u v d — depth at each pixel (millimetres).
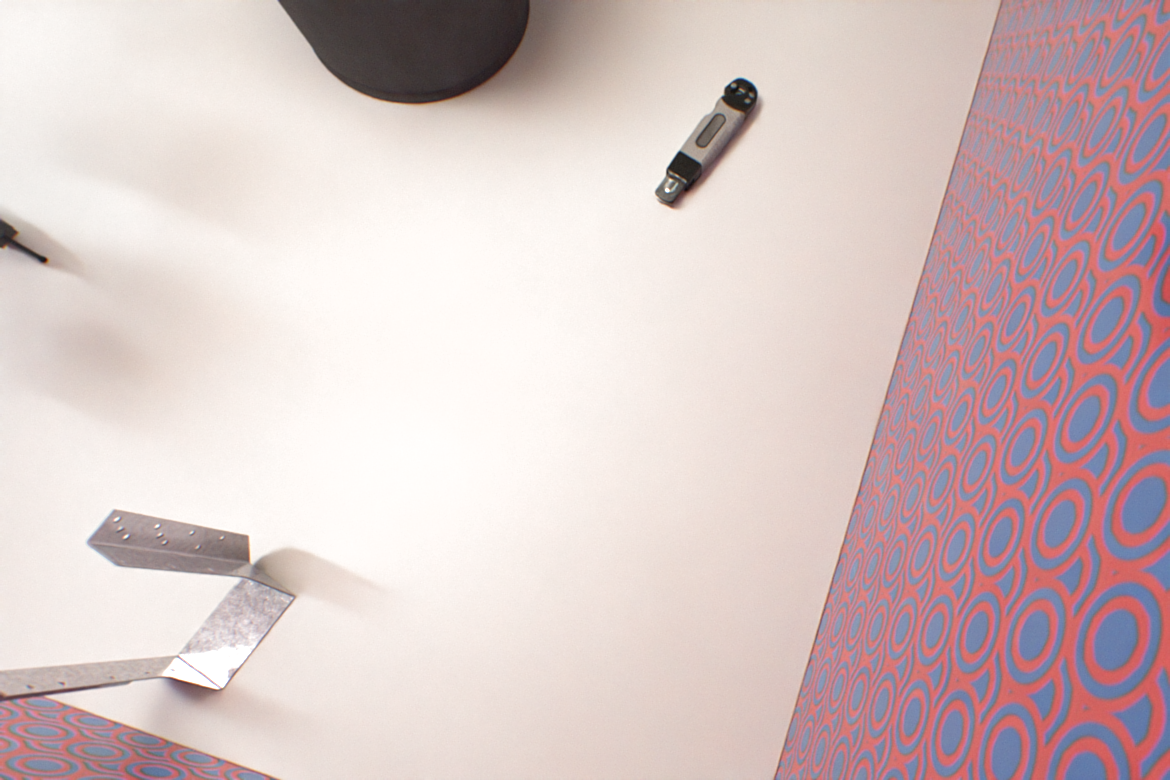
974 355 462
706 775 608
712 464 660
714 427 667
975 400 431
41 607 618
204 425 653
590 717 614
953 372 494
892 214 714
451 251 693
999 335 428
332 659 617
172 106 714
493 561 637
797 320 690
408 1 599
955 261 591
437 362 671
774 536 649
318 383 664
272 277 682
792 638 632
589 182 711
